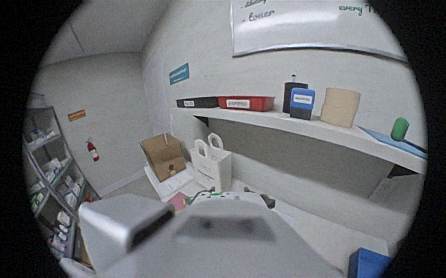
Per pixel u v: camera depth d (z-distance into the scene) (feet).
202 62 1.859
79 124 2.959
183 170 3.219
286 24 0.768
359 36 0.356
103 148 4.263
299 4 0.541
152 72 3.809
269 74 1.231
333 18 0.427
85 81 2.626
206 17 1.330
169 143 3.573
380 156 0.344
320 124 0.663
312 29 0.634
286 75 1.101
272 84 1.265
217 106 1.511
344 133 0.508
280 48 0.968
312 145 1.197
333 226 1.039
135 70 4.468
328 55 0.690
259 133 1.685
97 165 4.081
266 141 1.652
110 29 1.668
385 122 0.487
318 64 0.807
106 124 4.159
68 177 2.426
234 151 2.199
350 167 0.899
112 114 4.295
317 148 1.161
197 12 1.365
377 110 0.528
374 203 0.670
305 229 1.149
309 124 0.665
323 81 0.851
